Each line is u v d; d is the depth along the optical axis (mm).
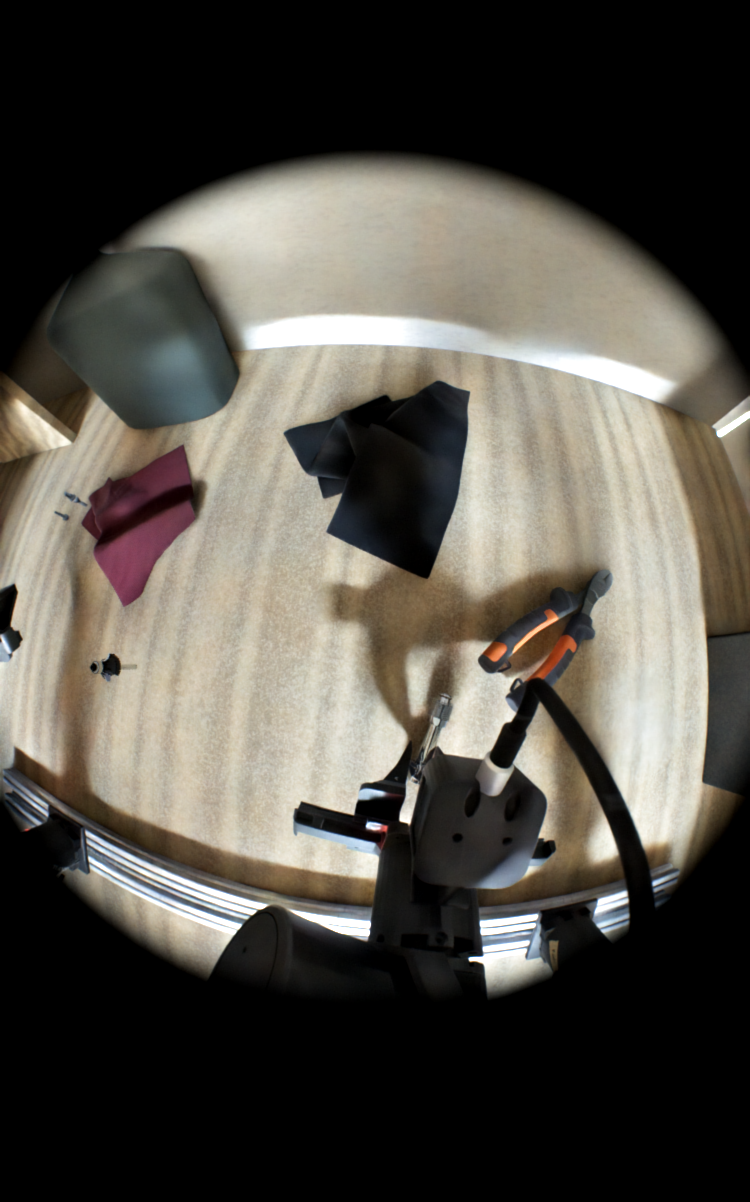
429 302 289
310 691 247
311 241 218
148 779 224
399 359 347
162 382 257
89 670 252
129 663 254
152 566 269
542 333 299
